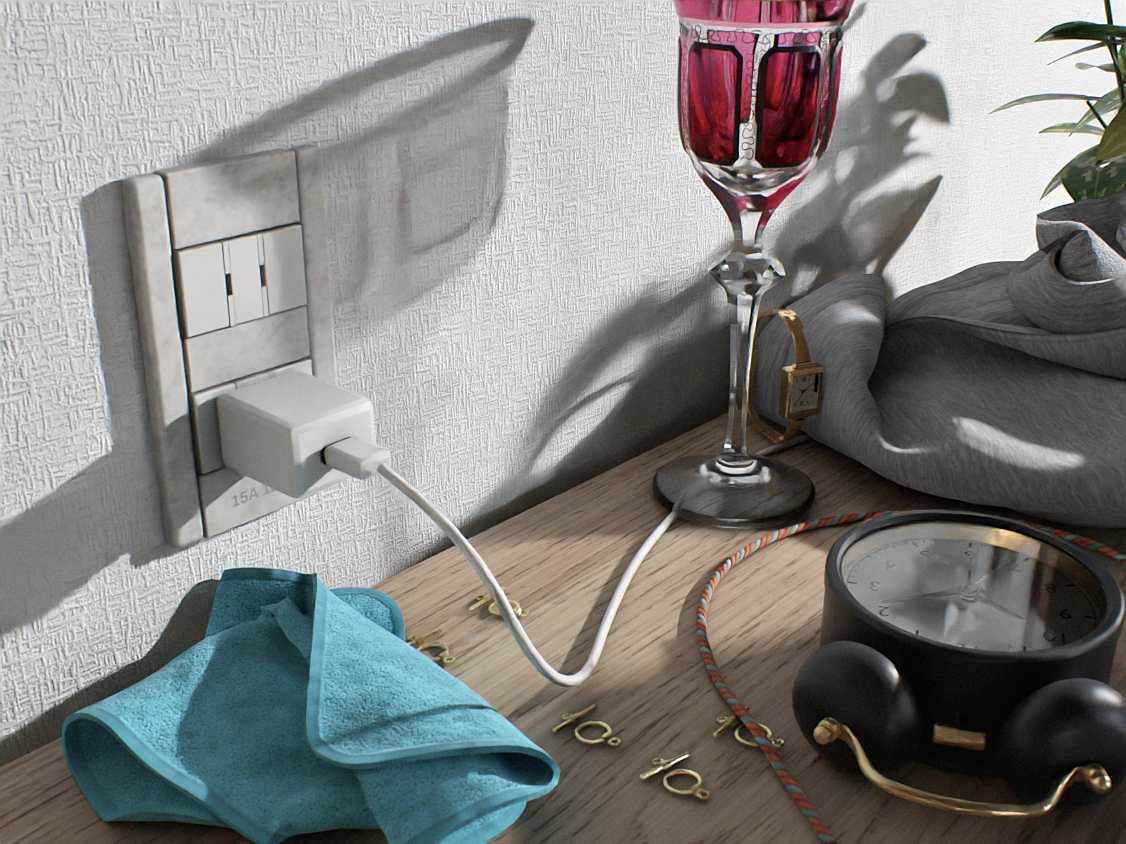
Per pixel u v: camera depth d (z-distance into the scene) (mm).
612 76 551
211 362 427
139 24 386
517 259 536
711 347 663
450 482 541
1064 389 588
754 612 483
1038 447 549
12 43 359
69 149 379
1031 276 596
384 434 505
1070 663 383
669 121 588
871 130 727
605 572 509
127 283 405
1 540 396
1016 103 724
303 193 437
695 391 662
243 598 455
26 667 413
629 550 526
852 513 550
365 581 519
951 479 541
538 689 437
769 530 543
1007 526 453
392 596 492
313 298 452
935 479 544
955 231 843
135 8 383
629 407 623
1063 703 366
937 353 646
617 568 512
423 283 500
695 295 640
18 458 393
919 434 571
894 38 720
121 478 422
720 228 641
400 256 487
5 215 370
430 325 509
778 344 630
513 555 522
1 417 385
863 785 392
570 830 373
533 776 369
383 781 362
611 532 540
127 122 391
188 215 406
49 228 381
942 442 554
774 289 694
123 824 374
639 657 455
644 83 568
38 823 374
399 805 357
